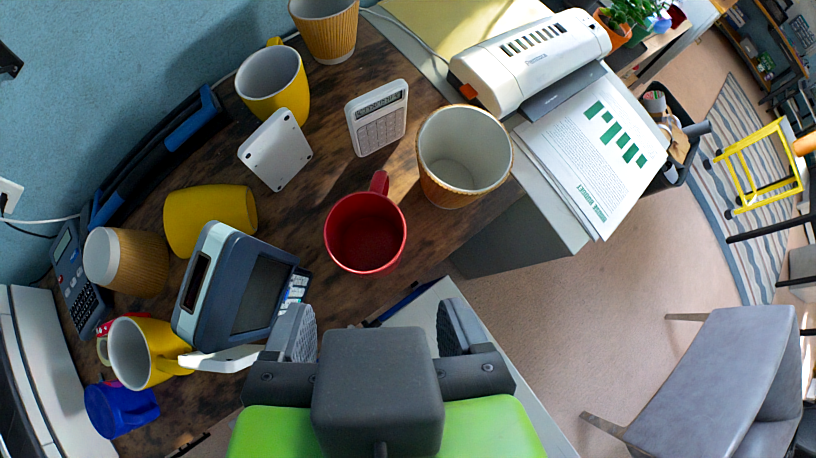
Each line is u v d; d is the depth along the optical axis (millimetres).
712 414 519
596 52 451
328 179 399
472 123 336
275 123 287
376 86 435
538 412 467
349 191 398
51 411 169
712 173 1387
